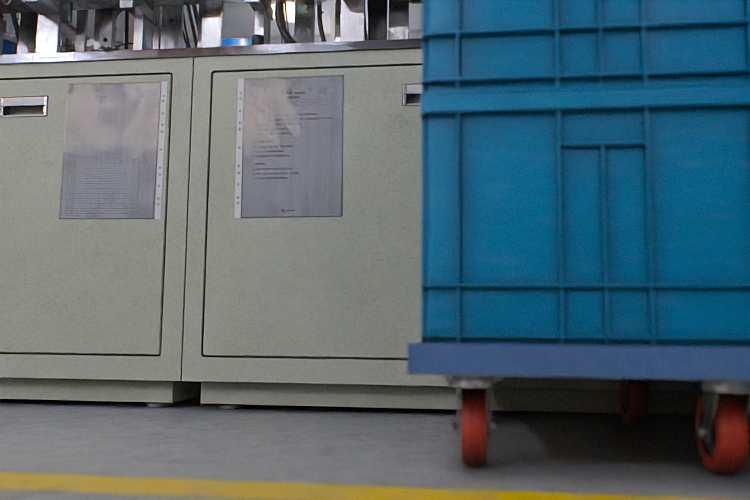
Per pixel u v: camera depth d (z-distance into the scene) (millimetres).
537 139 859
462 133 871
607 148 848
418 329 1479
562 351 807
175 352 1538
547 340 832
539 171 854
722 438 842
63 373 1564
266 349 1514
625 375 796
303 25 1890
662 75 849
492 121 868
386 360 1481
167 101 1603
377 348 1485
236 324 1528
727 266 816
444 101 868
